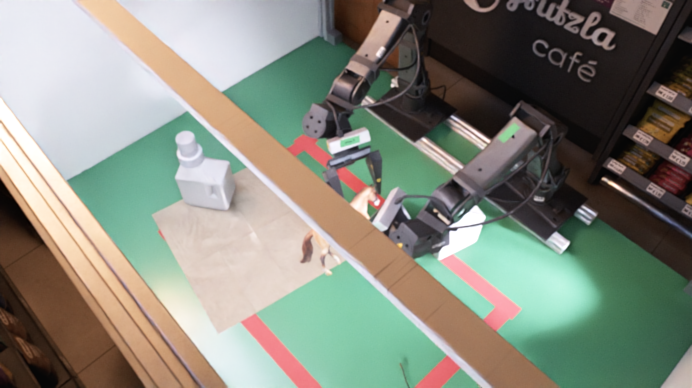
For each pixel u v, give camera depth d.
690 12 1.745
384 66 2.958
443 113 1.623
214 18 1.561
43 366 1.730
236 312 1.301
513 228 1.437
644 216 2.370
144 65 0.615
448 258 1.385
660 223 2.348
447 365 1.223
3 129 0.586
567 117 2.504
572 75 2.356
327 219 0.484
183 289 1.338
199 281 1.350
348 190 1.515
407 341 1.257
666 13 1.924
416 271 0.453
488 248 1.402
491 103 2.786
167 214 1.470
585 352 1.238
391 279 0.449
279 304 1.314
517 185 1.463
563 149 2.600
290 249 1.403
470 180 1.039
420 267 0.455
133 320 0.447
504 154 1.044
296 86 1.764
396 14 1.230
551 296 1.321
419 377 1.208
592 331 1.268
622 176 2.265
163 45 0.628
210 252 1.399
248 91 1.752
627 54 2.119
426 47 2.959
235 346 1.252
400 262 0.458
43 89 1.331
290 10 1.749
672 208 2.175
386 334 1.267
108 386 1.950
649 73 1.957
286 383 1.202
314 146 1.611
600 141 2.447
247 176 1.545
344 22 3.044
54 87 1.348
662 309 1.298
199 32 1.554
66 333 2.069
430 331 0.425
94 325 2.088
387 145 1.612
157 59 0.613
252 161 0.524
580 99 2.397
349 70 1.260
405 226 1.015
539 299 1.317
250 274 1.361
